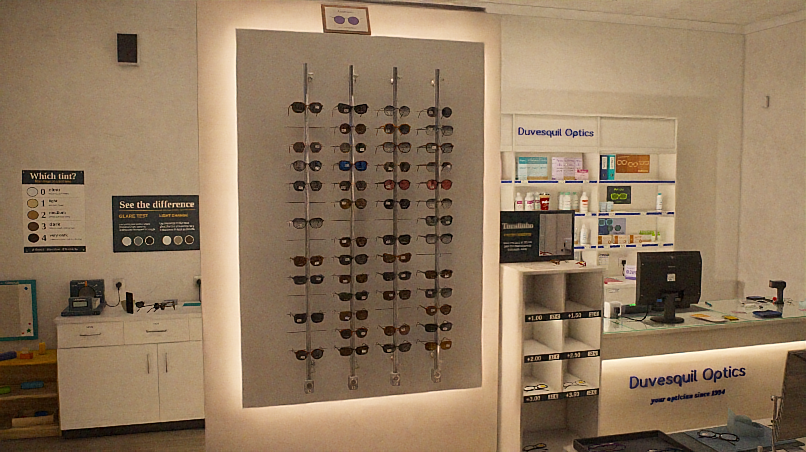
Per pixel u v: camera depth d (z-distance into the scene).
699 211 6.503
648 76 6.238
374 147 3.172
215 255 3.092
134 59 4.901
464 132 3.291
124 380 4.701
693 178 6.457
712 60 6.426
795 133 5.967
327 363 3.182
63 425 4.608
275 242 3.075
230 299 3.125
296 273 3.112
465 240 3.332
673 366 4.160
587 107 6.083
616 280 5.906
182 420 4.899
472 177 3.319
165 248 5.152
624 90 6.177
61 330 4.563
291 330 3.124
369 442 3.363
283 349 3.119
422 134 3.232
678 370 4.172
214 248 3.089
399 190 3.220
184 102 5.126
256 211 3.041
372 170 3.177
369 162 3.170
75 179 4.948
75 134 4.927
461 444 3.504
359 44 3.117
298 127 2.977
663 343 4.060
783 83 6.079
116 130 5.005
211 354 3.118
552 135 5.740
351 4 3.183
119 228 5.049
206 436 3.137
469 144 3.302
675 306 4.648
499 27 3.399
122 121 5.012
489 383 3.523
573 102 6.040
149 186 5.098
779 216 6.163
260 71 3.002
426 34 3.296
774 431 2.080
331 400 3.200
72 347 4.591
